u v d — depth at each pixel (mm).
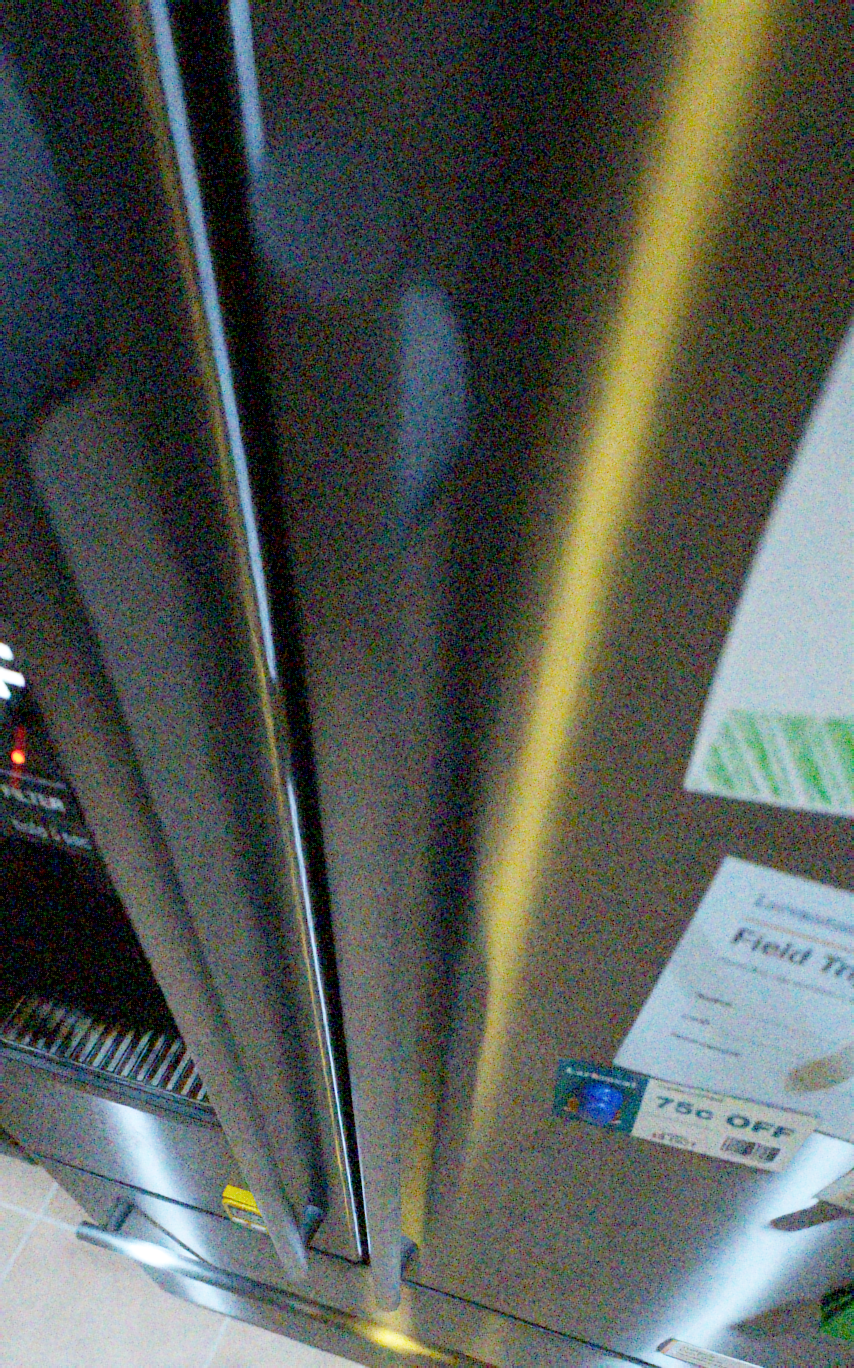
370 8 185
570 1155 507
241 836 357
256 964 442
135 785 274
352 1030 346
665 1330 733
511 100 183
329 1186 709
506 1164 549
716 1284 604
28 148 212
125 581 269
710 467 197
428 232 192
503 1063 442
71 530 263
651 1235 569
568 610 228
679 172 180
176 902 326
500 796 291
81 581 275
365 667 198
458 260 192
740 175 179
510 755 275
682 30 175
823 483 195
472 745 277
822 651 217
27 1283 1628
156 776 342
